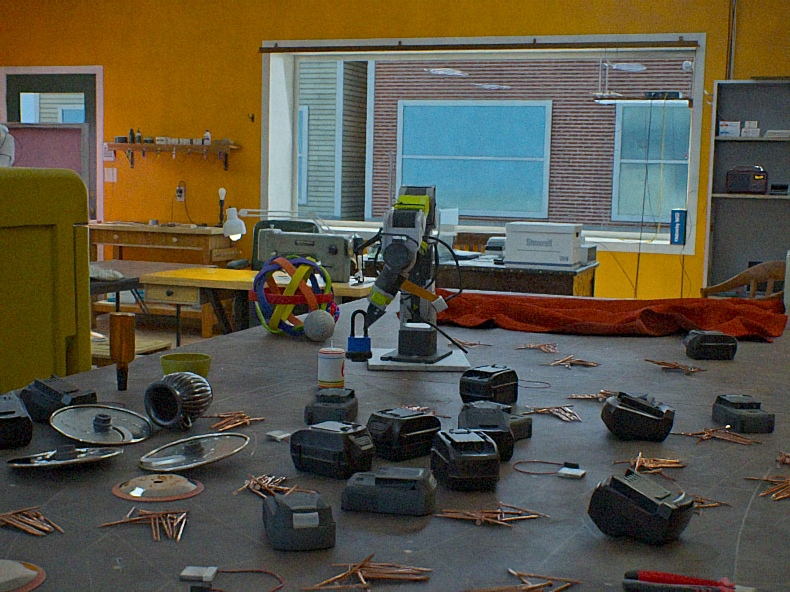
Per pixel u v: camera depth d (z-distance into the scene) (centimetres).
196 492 156.0
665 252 803.2
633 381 250.9
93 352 509.7
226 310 915.0
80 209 277.4
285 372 251.6
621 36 799.6
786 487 164.1
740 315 337.0
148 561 129.0
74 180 275.2
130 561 128.9
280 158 921.6
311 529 133.6
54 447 180.0
